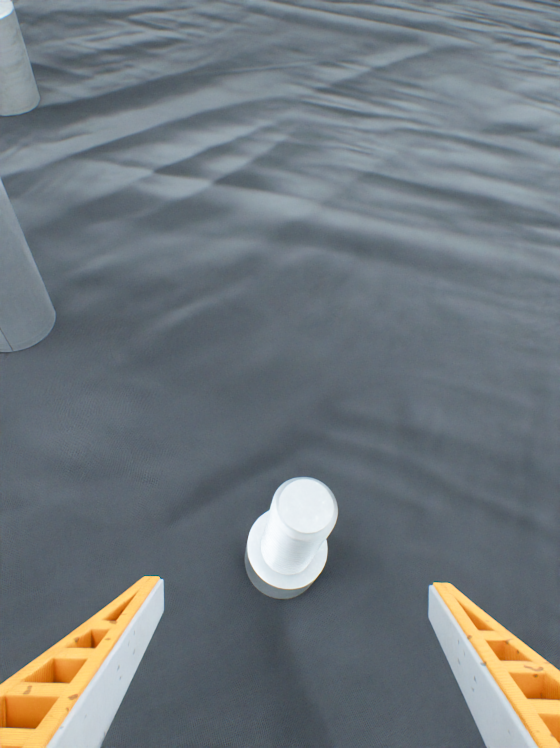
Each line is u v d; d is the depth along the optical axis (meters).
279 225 0.311
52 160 0.324
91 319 0.255
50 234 0.286
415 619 0.190
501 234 0.328
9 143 0.330
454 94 0.431
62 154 0.329
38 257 0.275
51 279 0.267
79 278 0.269
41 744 0.065
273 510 0.143
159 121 0.362
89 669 0.082
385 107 0.407
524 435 0.241
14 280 0.210
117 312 0.259
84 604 0.181
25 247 0.212
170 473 0.212
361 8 0.517
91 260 0.278
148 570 0.190
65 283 0.266
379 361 0.258
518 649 0.088
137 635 0.100
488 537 0.211
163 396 0.233
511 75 0.464
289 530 0.140
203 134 0.358
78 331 0.249
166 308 0.264
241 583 0.191
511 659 0.090
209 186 0.325
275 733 0.165
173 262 0.283
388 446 0.230
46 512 0.198
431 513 0.214
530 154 0.388
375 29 0.491
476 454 0.233
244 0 0.499
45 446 0.214
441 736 0.170
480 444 0.236
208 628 0.181
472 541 0.209
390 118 0.398
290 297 0.277
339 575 0.196
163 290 0.271
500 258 0.314
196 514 0.204
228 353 0.251
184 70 0.408
